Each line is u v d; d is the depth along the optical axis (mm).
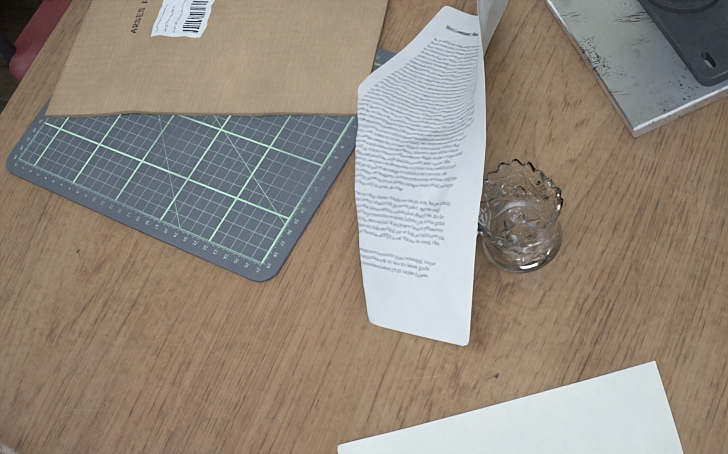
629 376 666
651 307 686
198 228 807
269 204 801
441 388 696
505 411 675
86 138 885
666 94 751
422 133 739
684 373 657
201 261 795
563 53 807
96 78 912
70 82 919
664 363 664
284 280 768
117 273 809
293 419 711
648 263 702
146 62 898
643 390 659
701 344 664
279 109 838
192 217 814
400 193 707
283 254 776
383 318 697
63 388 769
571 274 713
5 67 2072
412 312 676
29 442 753
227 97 859
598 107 774
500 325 708
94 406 755
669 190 725
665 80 757
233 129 847
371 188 735
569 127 772
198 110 860
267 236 787
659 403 651
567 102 783
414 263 676
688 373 657
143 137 868
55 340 792
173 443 724
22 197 875
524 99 794
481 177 637
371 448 685
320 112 826
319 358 729
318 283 759
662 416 647
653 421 647
